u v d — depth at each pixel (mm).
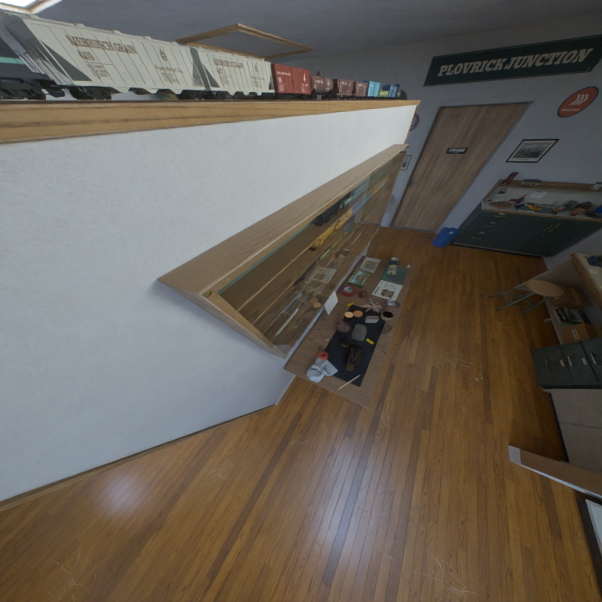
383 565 1050
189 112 210
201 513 1218
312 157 465
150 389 355
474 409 1560
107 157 180
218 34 1420
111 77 179
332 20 1361
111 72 178
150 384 349
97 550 1131
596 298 1573
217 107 231
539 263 2878
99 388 272
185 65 219
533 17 1525
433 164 2820
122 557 1109
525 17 1516
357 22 1418
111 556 1113
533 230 2607
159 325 310
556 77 1808
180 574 1059
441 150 2650
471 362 1840
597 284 1584
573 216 2326
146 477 1353
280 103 305
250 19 1272
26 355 193
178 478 1341
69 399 245
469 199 2954
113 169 187
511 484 1249
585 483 960
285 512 1205
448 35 1821
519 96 1975
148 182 215
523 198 2634
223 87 261
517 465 1312
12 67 142
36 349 198
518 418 1503
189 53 217
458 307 2336
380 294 1635
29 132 136
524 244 2810
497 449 1376
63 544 1153
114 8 1054
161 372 359
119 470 1386
